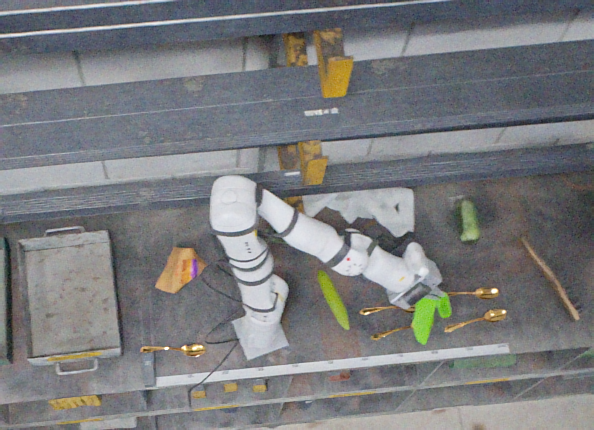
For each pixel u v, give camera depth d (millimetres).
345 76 1314
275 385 2581
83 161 1612
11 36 1285
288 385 2420
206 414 2948
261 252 1667
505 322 2252
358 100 1603
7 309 2207
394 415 3090
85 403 2542
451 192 2348
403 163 1920
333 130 1599
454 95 1606
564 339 2240
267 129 1588
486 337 2241
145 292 2275
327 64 1327
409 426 3079
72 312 2258
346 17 1316
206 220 2328
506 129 2381
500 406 3098
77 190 1904
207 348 2235
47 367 2222
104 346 2233
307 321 2253
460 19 1883
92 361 2226
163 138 1583
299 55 1677
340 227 2322
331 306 2235
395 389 2590
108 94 1607
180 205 1912
